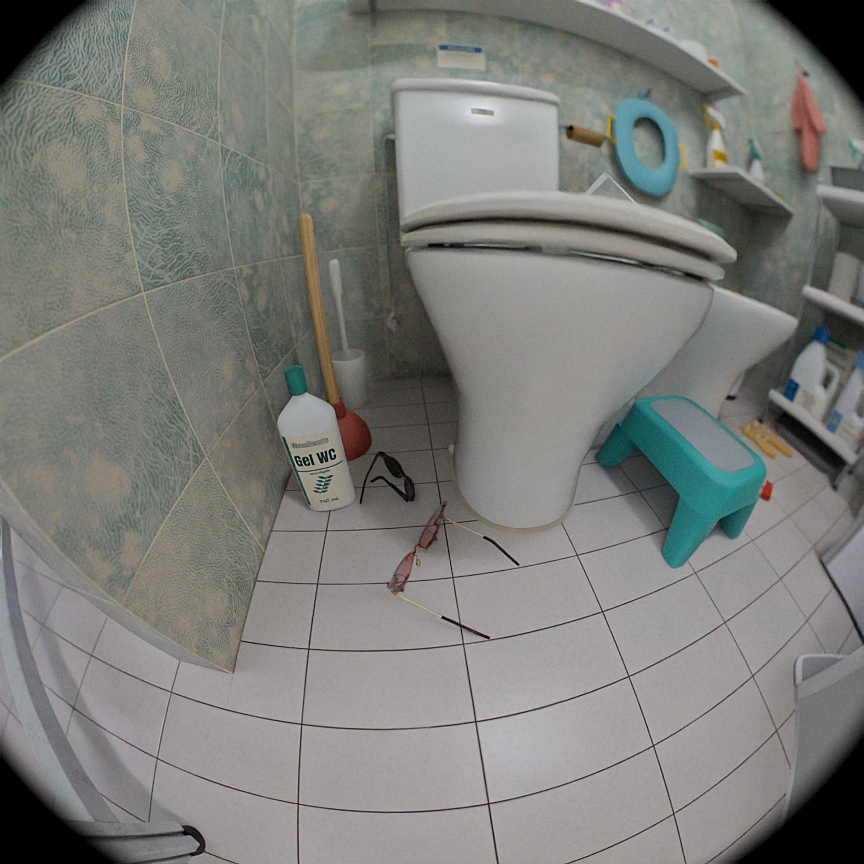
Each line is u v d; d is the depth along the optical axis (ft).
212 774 0.438
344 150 1.865
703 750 0.382
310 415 1.319
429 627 1.082
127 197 0.480
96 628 0.772
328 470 1.490
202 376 1.020
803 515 1.084
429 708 0.791
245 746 0.580
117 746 0.349
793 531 1.026
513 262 0.599
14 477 0.241
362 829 0.381
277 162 1.509
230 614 0.958
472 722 0.736
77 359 0.432
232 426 1.242
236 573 1.087
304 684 0.847
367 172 2.002
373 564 1.356
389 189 2.106
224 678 0.800
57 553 0.331
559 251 0.558
